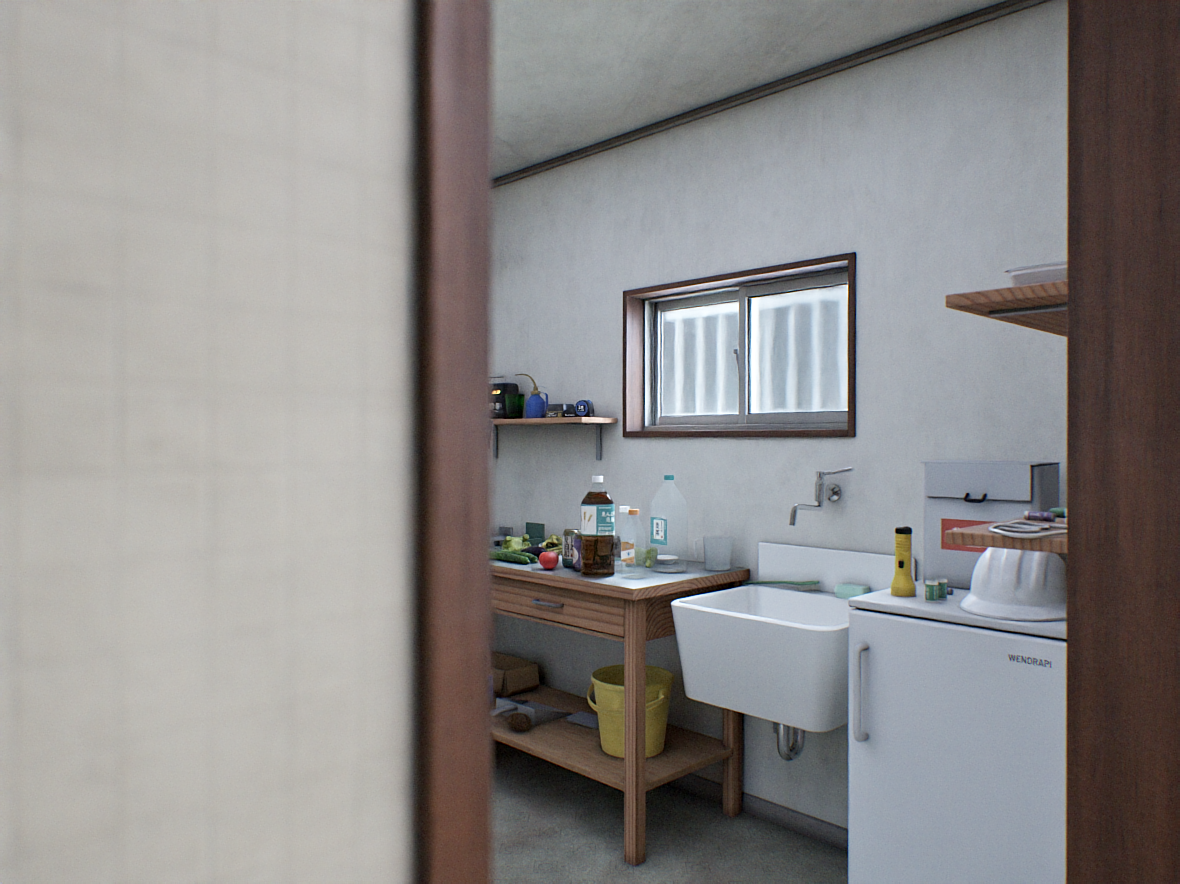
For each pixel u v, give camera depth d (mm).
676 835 2672
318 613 228
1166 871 946
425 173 245
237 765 213
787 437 2727
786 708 2203
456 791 249
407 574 246
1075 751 1011
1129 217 971
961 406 2336
